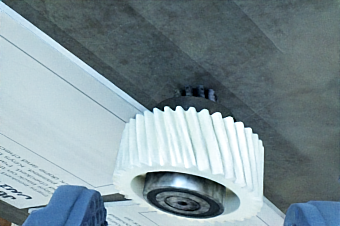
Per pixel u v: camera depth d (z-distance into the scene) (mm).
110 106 183
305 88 147
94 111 191
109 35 151
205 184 133
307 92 148
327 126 162
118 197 287
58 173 268
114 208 296
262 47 136
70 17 148
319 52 132
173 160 129
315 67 137
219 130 131
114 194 284
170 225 295
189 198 138
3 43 165
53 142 230
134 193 155
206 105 146
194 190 132
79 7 143
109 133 205
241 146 132
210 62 149
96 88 175
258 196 130
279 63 140
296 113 160
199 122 135
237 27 132
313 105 153
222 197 136
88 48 160
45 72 175
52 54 163
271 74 146
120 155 146
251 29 131
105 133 206
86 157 236
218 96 164
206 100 147
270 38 132
